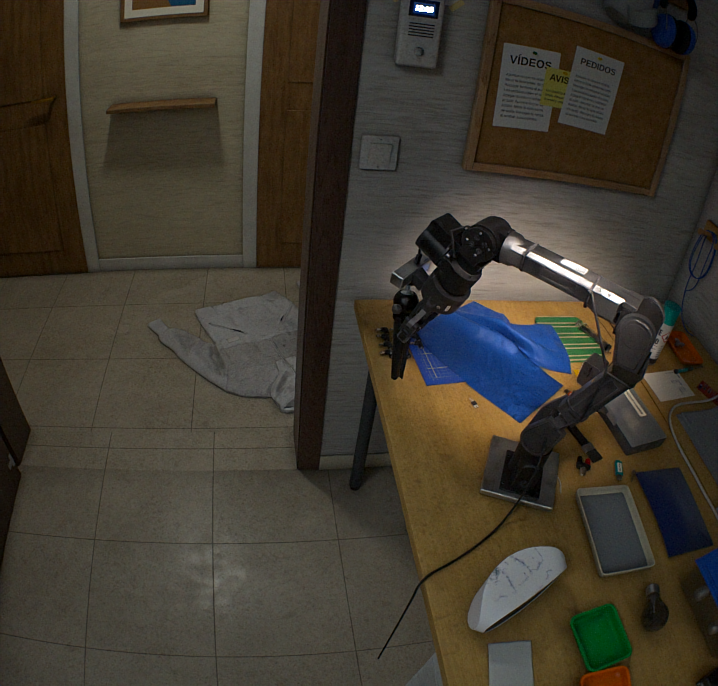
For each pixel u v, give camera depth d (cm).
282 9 197.6
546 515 91.7
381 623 143.8
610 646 69.6
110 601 137.7
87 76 203.3
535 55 102.3
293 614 143.9
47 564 142.6
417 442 104.0
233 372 218.8
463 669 68.1
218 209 261.1
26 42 181.2
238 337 235.5
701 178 128.3
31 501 159.8
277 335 239.3
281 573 154.6
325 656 133.9
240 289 268.0
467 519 90.6
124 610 136.3
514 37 99.3
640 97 109.8
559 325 138.4
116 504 165.9
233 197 258.0
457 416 110.2
